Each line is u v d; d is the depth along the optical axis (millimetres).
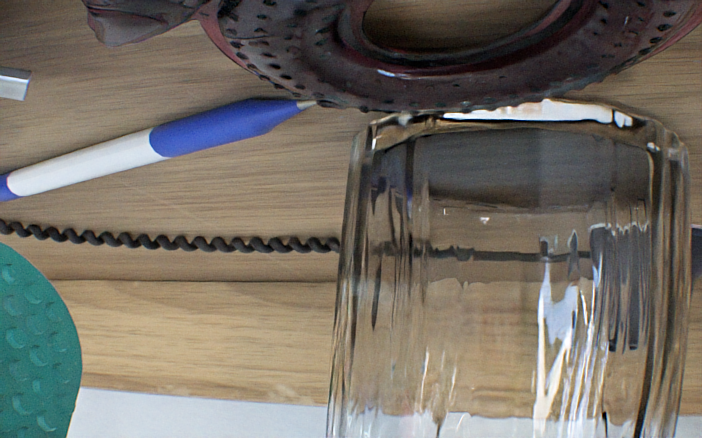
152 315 431
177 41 178
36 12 167
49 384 94
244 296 418
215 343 413
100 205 309
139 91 205
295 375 393
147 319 431
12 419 86
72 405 97
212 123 207
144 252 379
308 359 394
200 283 429
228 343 411
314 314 402
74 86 204
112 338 434
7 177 269
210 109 214
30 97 212
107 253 387
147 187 283
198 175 267
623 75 177
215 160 252
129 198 297
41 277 103
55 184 256
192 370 411
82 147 248
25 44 182
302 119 217
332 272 388
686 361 337
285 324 405
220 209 302
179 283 433
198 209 304
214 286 426
